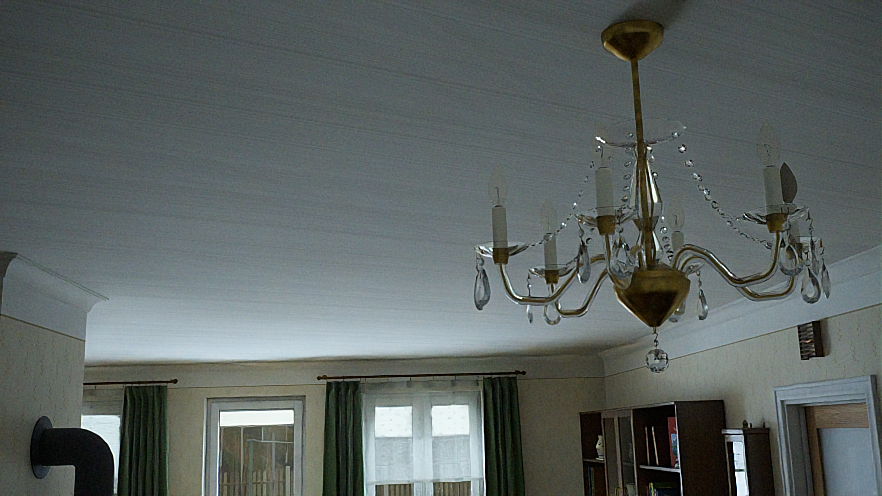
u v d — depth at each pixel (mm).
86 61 1640
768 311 4791
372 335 6250
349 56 1652
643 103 1936
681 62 1724
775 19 1553
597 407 8288
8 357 3337
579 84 1819
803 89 1883
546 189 2603
